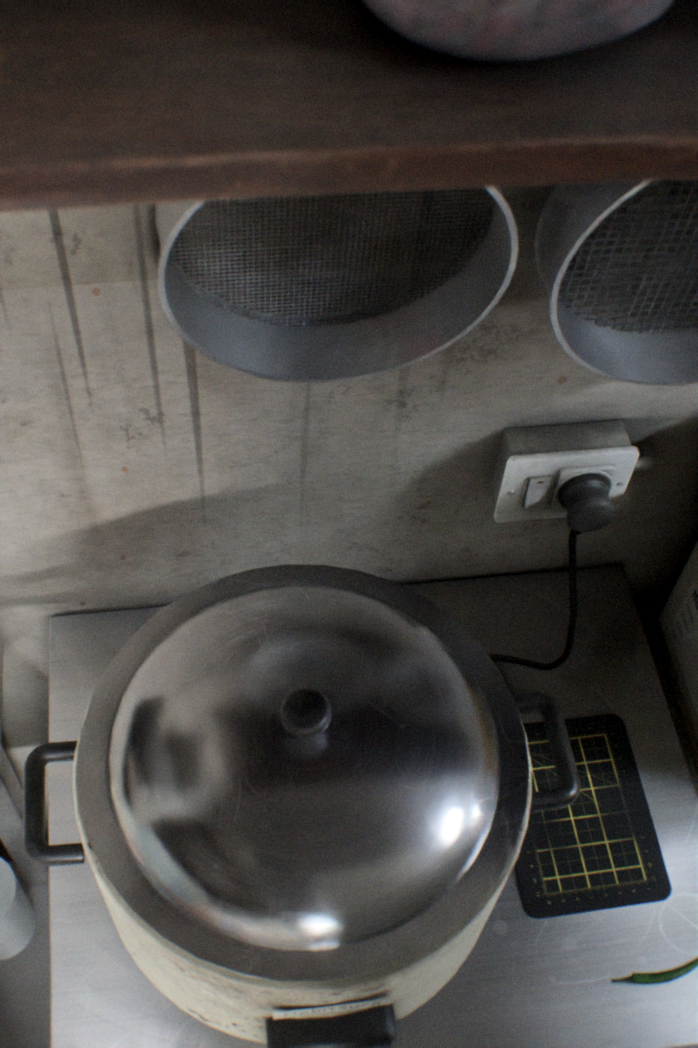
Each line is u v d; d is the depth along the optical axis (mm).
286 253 800
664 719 1092
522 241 821
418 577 1168
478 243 790
